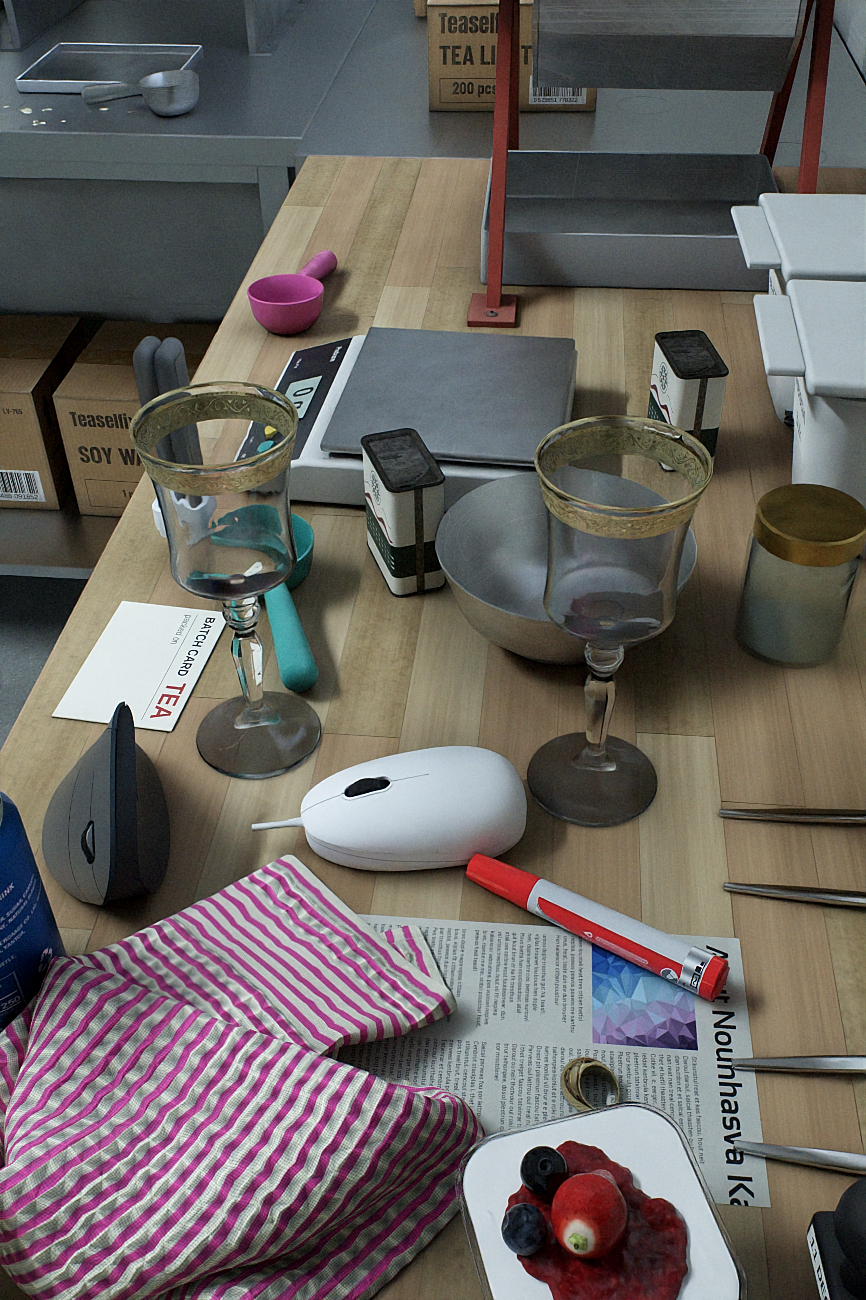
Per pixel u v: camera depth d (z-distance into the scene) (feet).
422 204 4.175
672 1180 1.441
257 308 3.388
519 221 4.022
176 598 2.553
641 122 4.792
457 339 3.086
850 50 5.601
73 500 6.854
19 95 5.137
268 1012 1.695
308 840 2.016
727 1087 1.707
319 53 5.556
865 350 2.388
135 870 1.868
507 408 2.824
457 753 2.035
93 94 4.961
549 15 3.221
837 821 2.054
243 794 2.135
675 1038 1.766
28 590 7.436
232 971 1.767
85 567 6.381
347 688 2.338
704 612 2.499
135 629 2.470
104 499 6.657
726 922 1.919
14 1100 1.537
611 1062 1.738
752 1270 1.522
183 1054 1.600
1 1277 1.526
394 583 2.530
